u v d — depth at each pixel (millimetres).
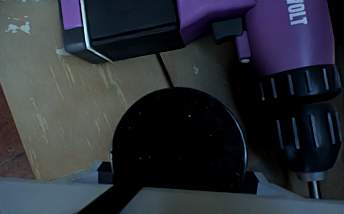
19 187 108
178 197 109
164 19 185
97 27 191
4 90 251
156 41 203
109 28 190
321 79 169
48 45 248
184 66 233
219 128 141
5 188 106
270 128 195
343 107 218
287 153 182
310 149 173
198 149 142
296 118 176
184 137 143
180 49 234
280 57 174
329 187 217
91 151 239
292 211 106
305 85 169
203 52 232
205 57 232
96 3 192
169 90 145
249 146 225
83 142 241
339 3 222
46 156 244
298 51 170
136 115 146
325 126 173
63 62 246
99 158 238
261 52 183
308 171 179
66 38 195
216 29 196
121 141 146
